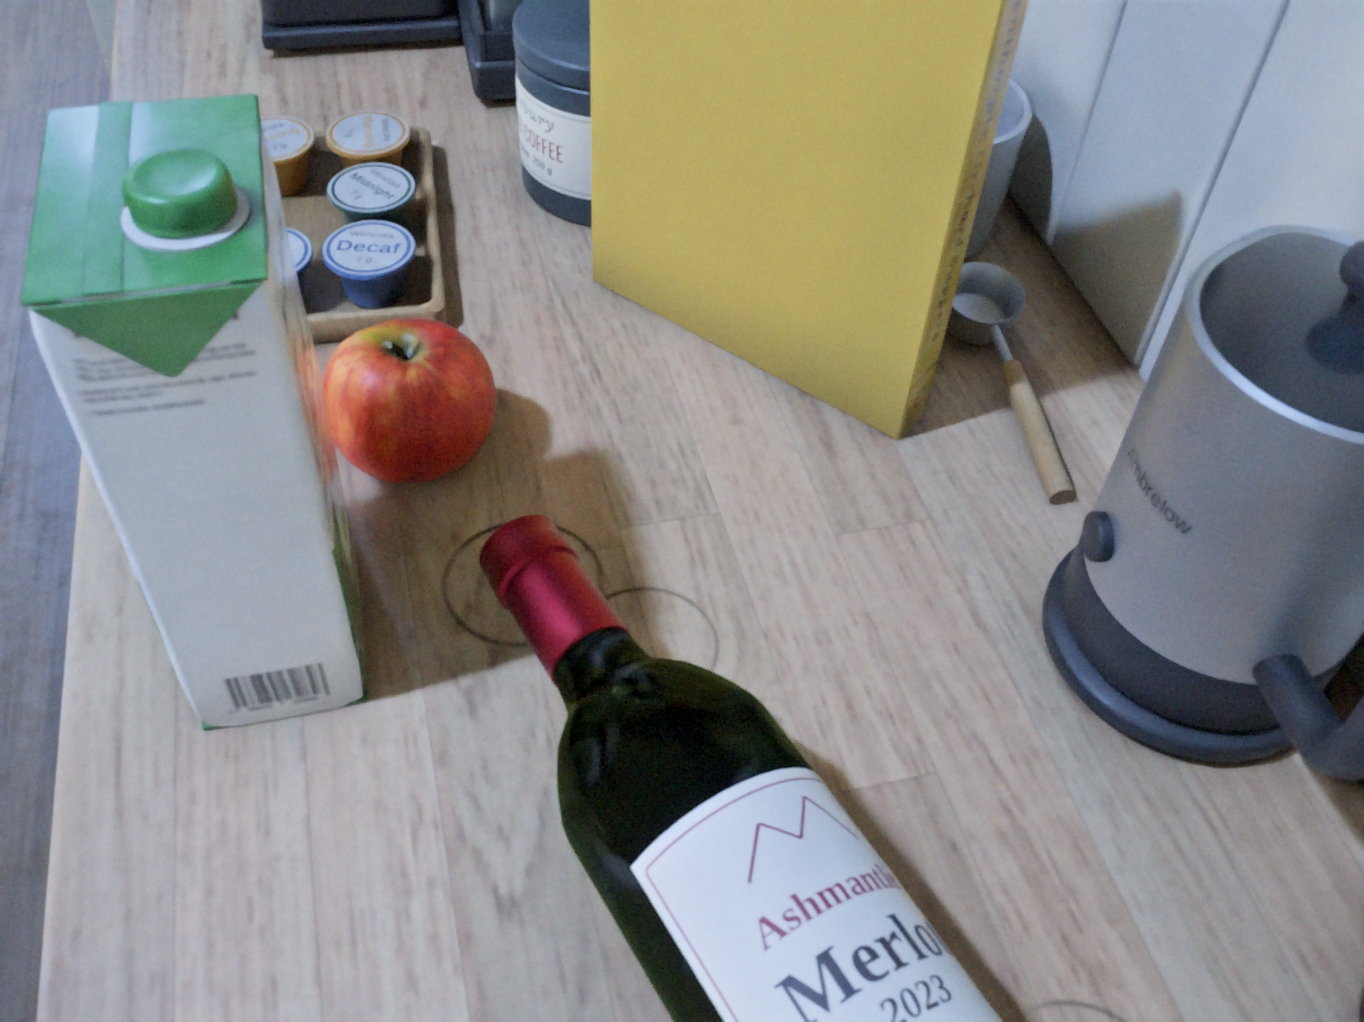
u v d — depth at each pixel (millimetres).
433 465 517
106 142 358
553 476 546
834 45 470
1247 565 396
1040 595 515
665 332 612
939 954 346
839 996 327
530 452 555
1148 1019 402
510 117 731
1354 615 410
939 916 422
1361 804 458
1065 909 426
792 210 529
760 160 524
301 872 421
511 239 655
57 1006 389
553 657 428
